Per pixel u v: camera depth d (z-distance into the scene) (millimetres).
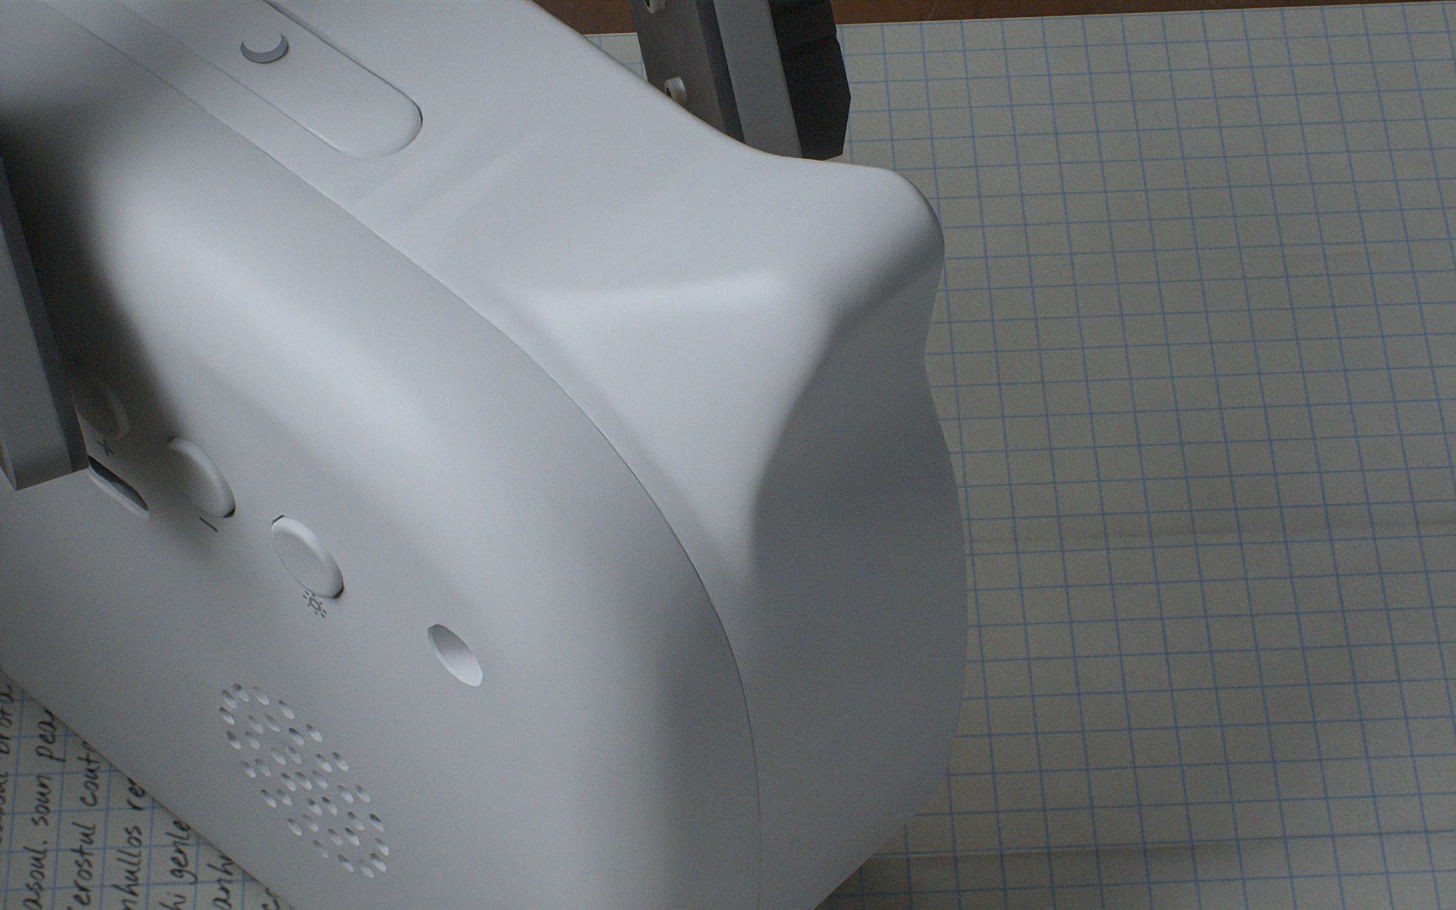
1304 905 439
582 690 357
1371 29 522
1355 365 486
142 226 366
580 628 355
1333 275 495
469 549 353
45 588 426
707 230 360
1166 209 503
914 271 355
